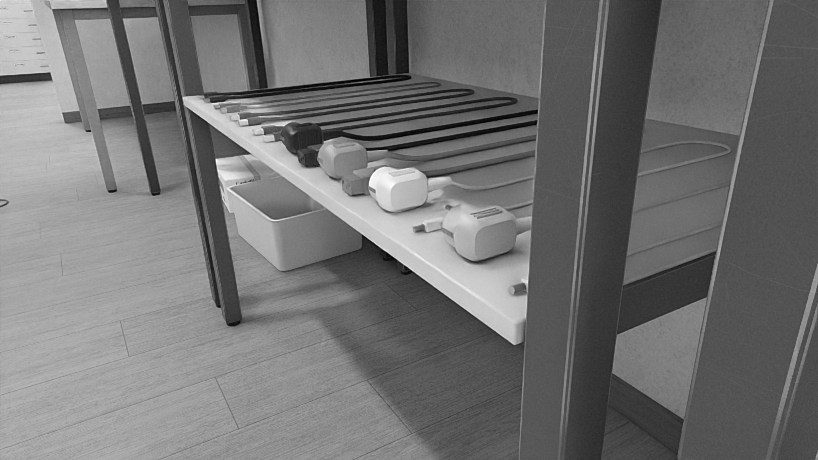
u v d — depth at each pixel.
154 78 4.063
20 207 2.336
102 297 1.616
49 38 3.698
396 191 0.533
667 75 0.879
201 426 1.121
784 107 0.205
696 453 0.271
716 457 0.262
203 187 1.299
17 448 1.088
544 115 0.307
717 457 0.262
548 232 0.325
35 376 1.291
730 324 0.241
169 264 1.800
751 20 0.760
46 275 1.757
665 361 1.004
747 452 0.248
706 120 0.841
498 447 1.044
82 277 1.736
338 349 1.343
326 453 1.043
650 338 1.021
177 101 1.318
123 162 2.927
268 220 1.658
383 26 1.509
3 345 1.411
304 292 1.603
